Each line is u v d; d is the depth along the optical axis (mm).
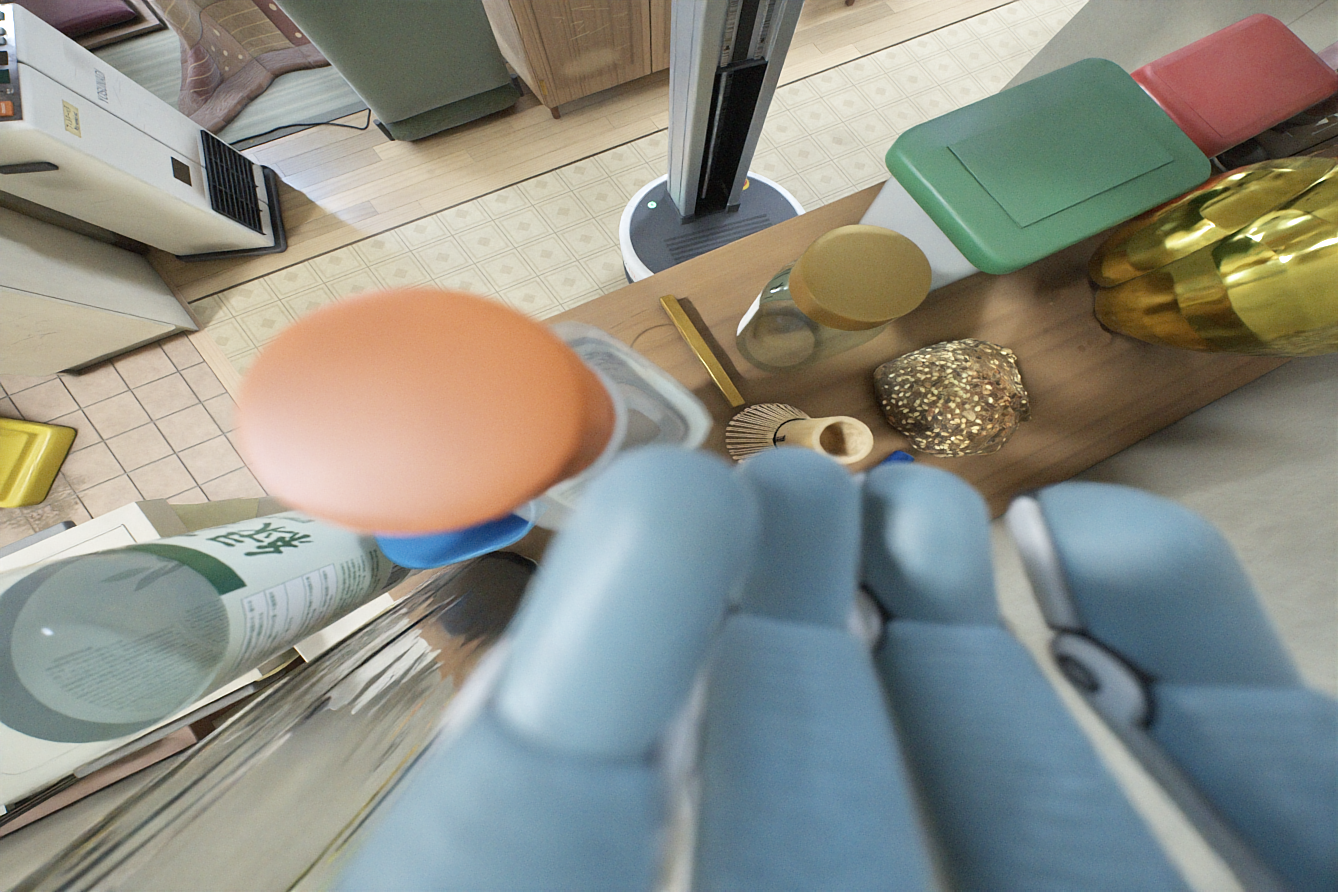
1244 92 214
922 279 144
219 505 494
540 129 1139
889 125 1213
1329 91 218
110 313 844
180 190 831
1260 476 185
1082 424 254
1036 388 256
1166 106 212
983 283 262
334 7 700
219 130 1073
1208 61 215
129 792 504
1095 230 171
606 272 1099
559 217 1110
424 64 869
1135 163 174
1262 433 213
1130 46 570
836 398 246
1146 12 540
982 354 221
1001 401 204
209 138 918
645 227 847
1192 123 210
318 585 115
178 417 984
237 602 94
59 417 970
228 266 1037
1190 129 211
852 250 144
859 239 144
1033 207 168
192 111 1057
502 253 1087
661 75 1185
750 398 243
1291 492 168
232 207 936
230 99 1069
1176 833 92
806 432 151
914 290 143
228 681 97
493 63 942
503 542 131
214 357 1006
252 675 405
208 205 882
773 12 460
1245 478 187
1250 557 149
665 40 1024
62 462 955
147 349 999
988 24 1282
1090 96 177
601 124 1153
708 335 246
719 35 457
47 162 695
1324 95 218
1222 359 267
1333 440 186
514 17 842
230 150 967
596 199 1124
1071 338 261
